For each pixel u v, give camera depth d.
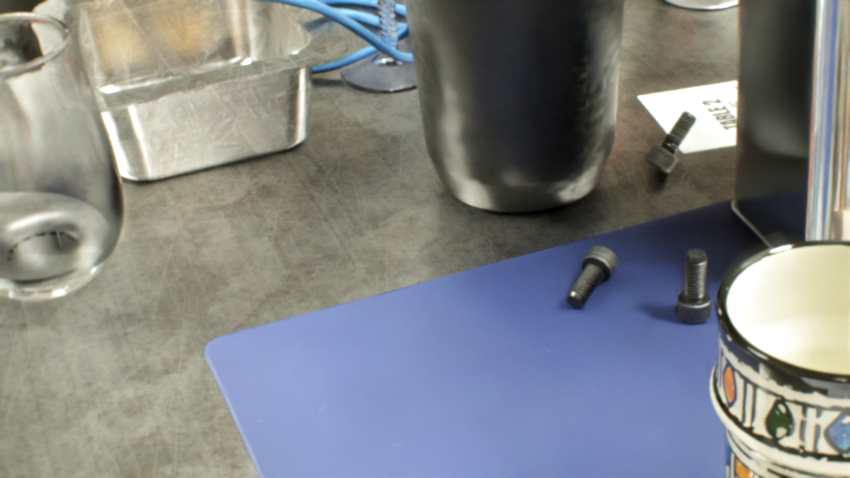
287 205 0.787
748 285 0.504
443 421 0.618
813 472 0.468
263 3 0.914
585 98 0.730
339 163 0.824
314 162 0.827
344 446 0.607
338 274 0.725
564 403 0.624
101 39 0.903
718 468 0.581
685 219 0.747
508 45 0.700
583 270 0.693
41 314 0.709
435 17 0.709
